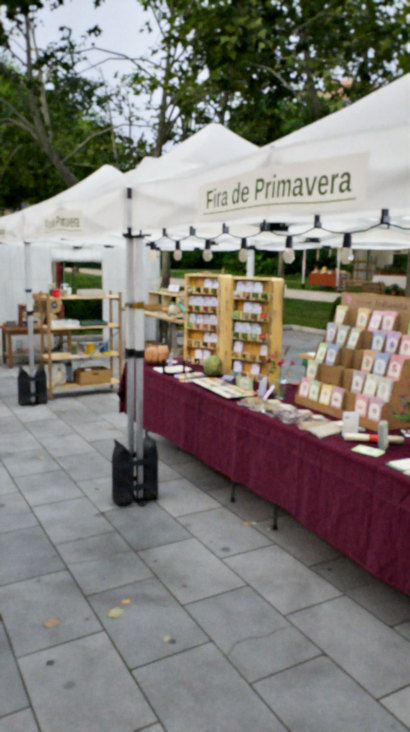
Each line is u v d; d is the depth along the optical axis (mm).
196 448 4292
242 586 3077
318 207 2191
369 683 2405
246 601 2944
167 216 3315
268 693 2336
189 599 2952
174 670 2453
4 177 31965
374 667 2498
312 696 2327
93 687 2353
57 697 2300
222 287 4736
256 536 3627
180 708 2252
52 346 9850
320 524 3119
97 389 7556
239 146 5433
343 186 2070
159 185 3377
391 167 1883
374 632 2728
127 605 2894
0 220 7527
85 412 6427
